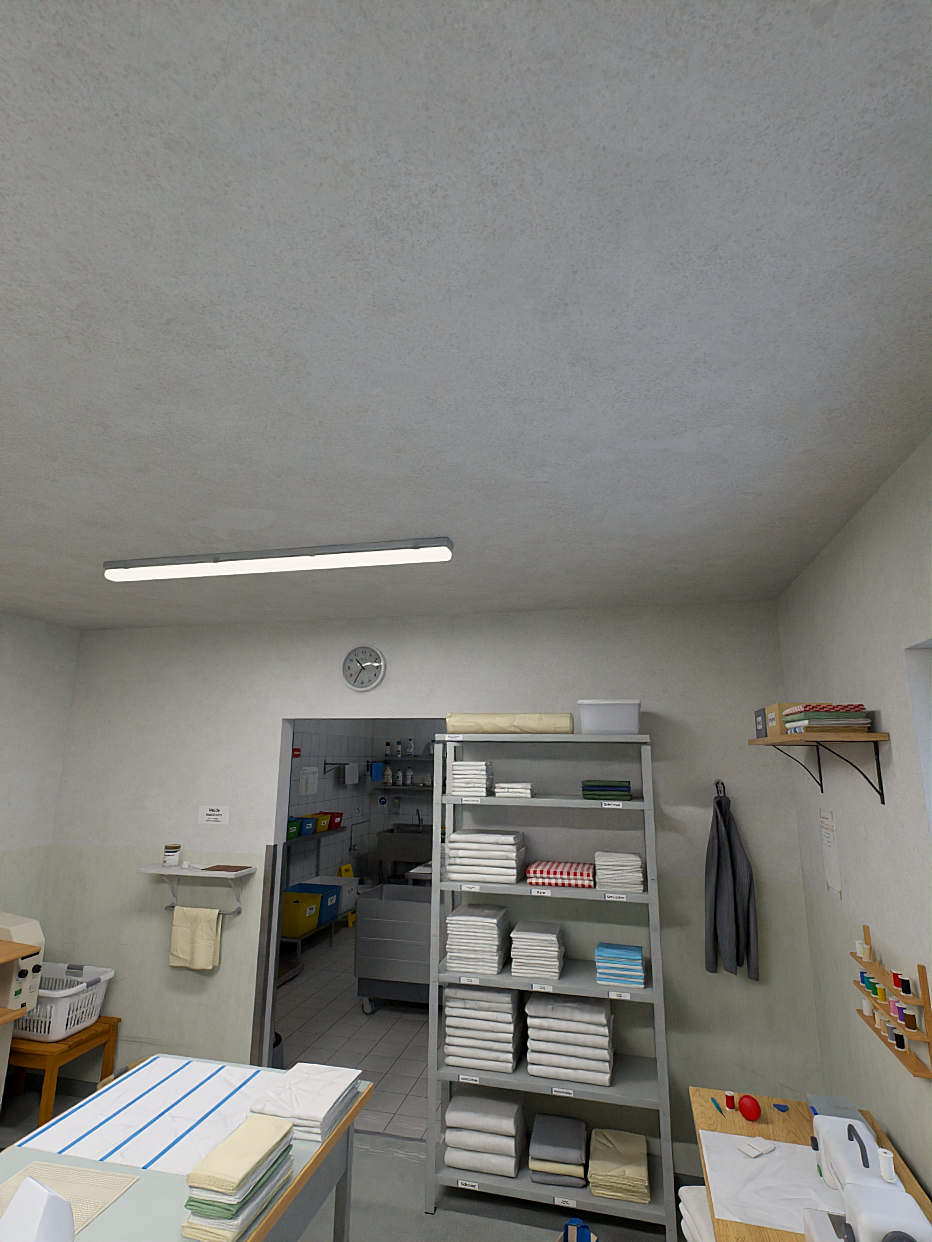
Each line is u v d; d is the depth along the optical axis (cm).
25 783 384.8
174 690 401.3
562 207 95.0
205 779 383.6
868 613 204.3
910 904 183.3
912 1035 173.5
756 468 179.2
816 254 103.5
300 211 96.3
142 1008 363.7
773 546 244.6
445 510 212.1
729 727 319.9
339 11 70.7
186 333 124.5
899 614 181.5
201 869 353.4
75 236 101.7
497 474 184.6
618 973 278.4
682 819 316.5
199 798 382.0
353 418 154.8
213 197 94.2
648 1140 293.0
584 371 135.0
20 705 383.6
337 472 184.5
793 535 232.4
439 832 303.3
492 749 346.0
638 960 278.3
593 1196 262.6
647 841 280.8
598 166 88.5
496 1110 284.3
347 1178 184.1
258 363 133.6
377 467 181.0
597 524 223.4
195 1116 175.7
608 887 286.6
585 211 95.7
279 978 527.9
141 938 372.6
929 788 171.3
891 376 136.1
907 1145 194.7
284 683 384.0
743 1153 187.8
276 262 106.2
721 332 122.4
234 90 79.1
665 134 84.0
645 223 97.8
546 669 347.8
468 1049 287.0
